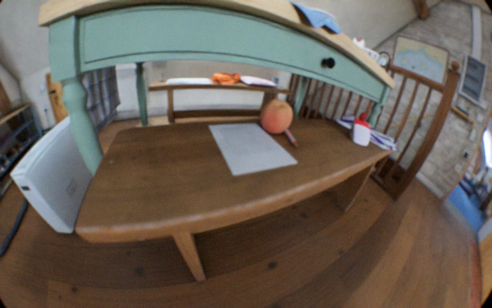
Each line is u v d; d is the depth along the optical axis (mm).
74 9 67
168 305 285
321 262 472
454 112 572
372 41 1262
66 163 359
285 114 317
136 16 151
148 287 316
